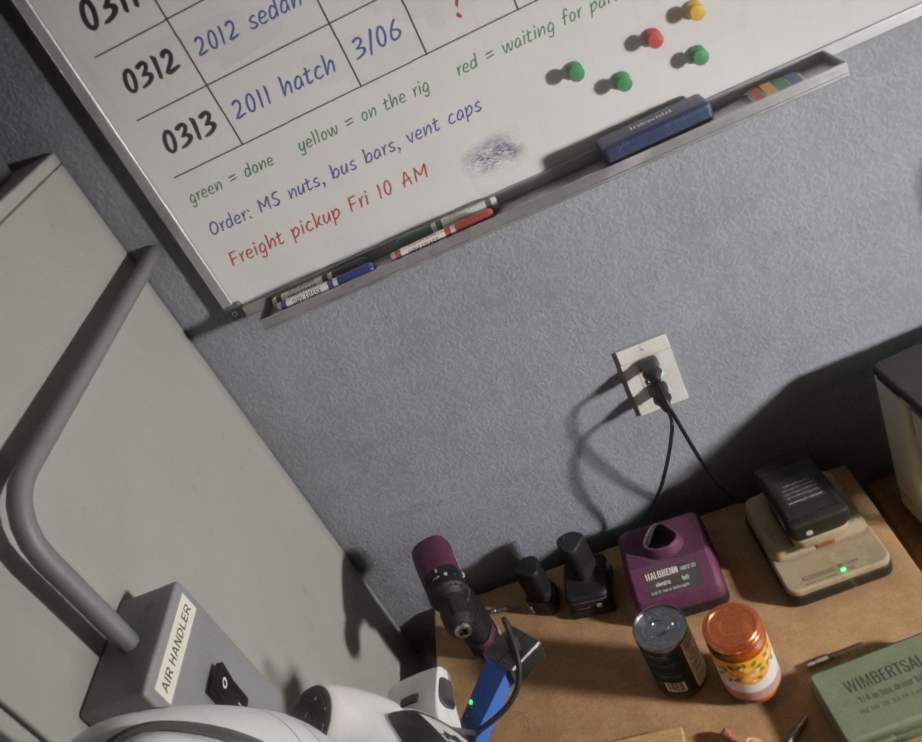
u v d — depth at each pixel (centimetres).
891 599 104.8
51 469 75.1
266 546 107.4
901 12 91.5
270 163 97.0
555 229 104.3
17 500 64.8
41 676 65.1
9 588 65.4
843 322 113.5
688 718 103.9
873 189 103.6
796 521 105.5
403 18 89.5
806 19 91.6
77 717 66.9
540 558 133.8
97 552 76.6
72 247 91.9
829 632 104.8
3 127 94.5
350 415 117.5
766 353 115.5
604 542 132.7
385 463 122.2
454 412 118.1
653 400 114.4
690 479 126.7
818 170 102.0
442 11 89.3
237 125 94.6
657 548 116.3
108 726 38.0
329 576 121.9
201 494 97.4
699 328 112.9
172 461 94.3
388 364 113.4
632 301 110.2
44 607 68.1
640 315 111.4
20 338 78.0
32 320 80.6
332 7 88.6
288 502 118.5
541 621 125.1
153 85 91.8
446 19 89.8
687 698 105.9
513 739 111.8
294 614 107.5
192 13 88.2
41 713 63.7
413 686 81.7
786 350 115.4
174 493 92.2
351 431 118.9
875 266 109.3
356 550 131.0
